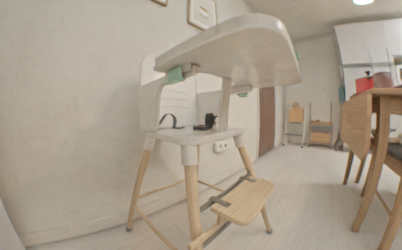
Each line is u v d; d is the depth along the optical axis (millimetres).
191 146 344
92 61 513
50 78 384
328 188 822
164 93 585
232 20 166
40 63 340
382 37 903
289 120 2496
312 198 759
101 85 558
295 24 1932
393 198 389
